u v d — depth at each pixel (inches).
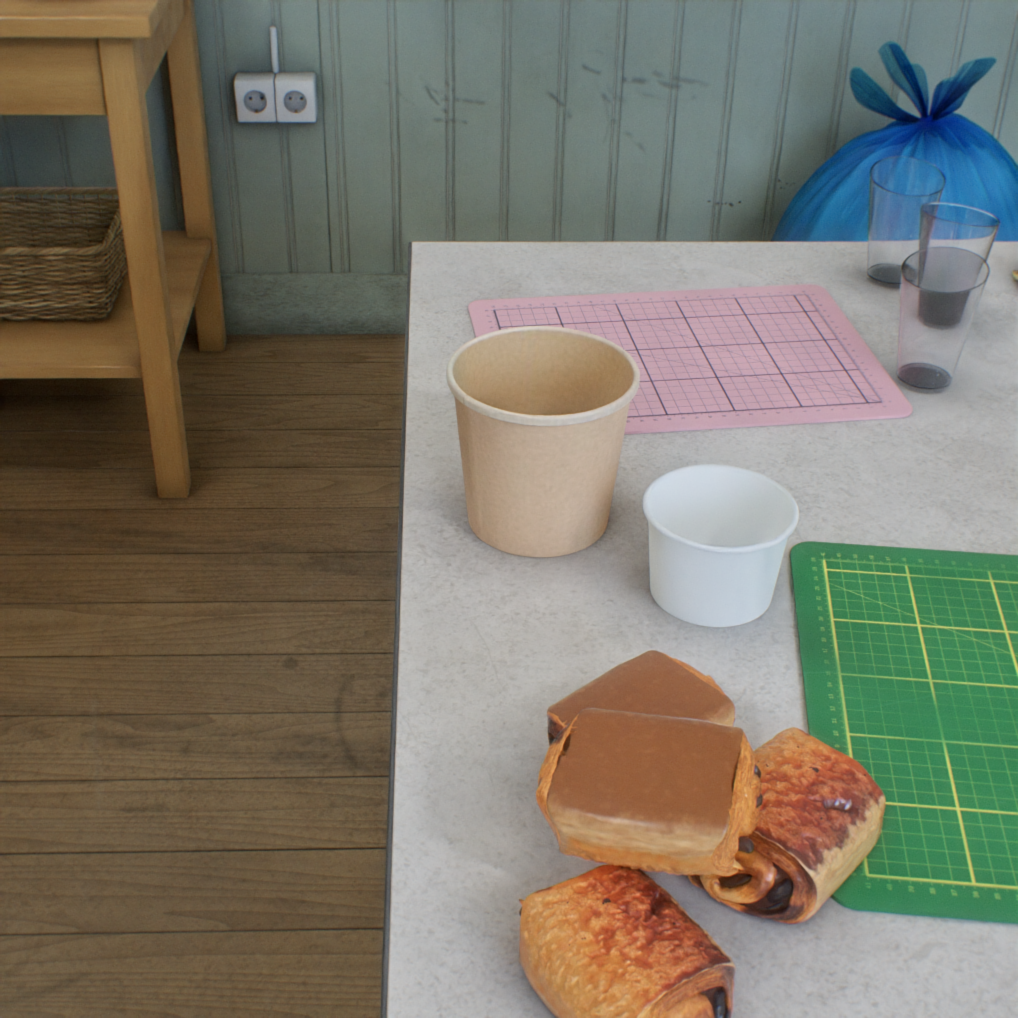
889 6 98.32
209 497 91.82
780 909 27.22
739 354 45.59
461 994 26.04
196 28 96.18
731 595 34.03
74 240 97.69
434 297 48.72
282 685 77.41
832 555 36.88
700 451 41.06
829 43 99.55
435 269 50.49
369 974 62.36
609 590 35.76
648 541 37.47
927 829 29.29
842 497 39.27
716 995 24.97
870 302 48.90
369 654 79.59
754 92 101.23
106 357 88.20
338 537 88.49
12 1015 60.41
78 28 74.49
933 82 101.27
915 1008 25.94
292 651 79.70
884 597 35.50
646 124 102.21
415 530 37.72
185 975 62.17
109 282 91.16
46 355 88.29
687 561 33.68
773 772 28.35
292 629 81.25
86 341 89.82
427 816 29.54
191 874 66.73
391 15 97.53
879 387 44.01
